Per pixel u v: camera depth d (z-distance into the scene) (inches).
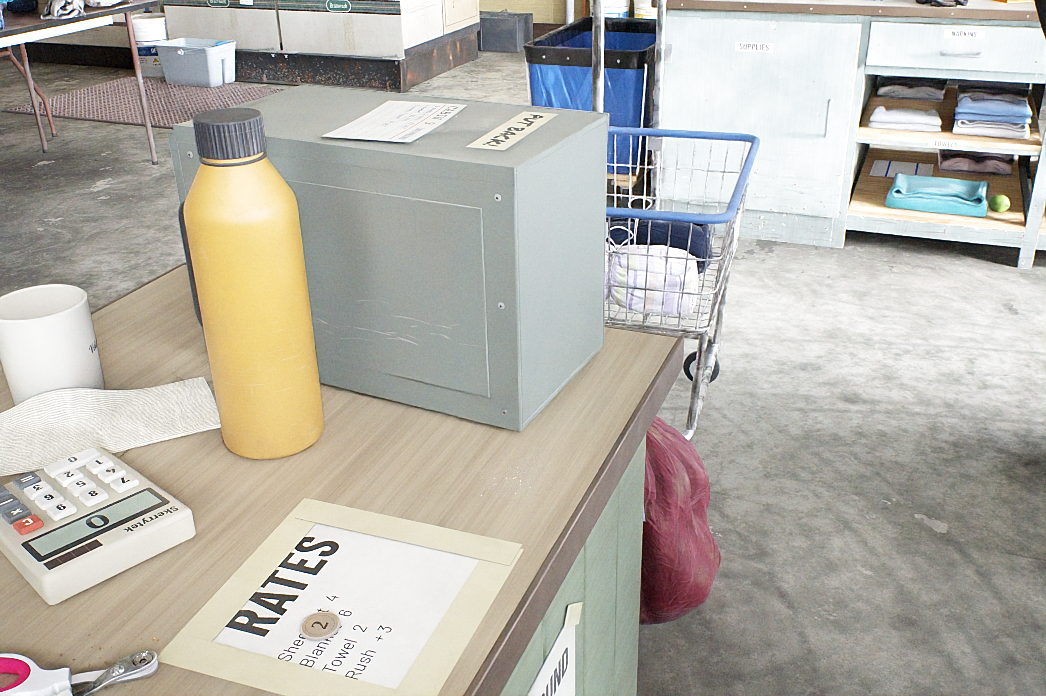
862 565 82.68
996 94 156.89
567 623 33.15
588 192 33.97
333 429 33.30
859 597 79.21
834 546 84.97
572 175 32.52
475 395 32.81
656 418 77.69
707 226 97.94
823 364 114.41
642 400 34.58
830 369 113.30
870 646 74.39
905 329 122.11
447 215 30.39
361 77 250.15
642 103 153.09
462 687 22.97
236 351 29.89
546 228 31.48
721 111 144.11
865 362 114.64
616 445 32.03
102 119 225.66
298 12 249.43
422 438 32.68
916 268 139.27
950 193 140.82
